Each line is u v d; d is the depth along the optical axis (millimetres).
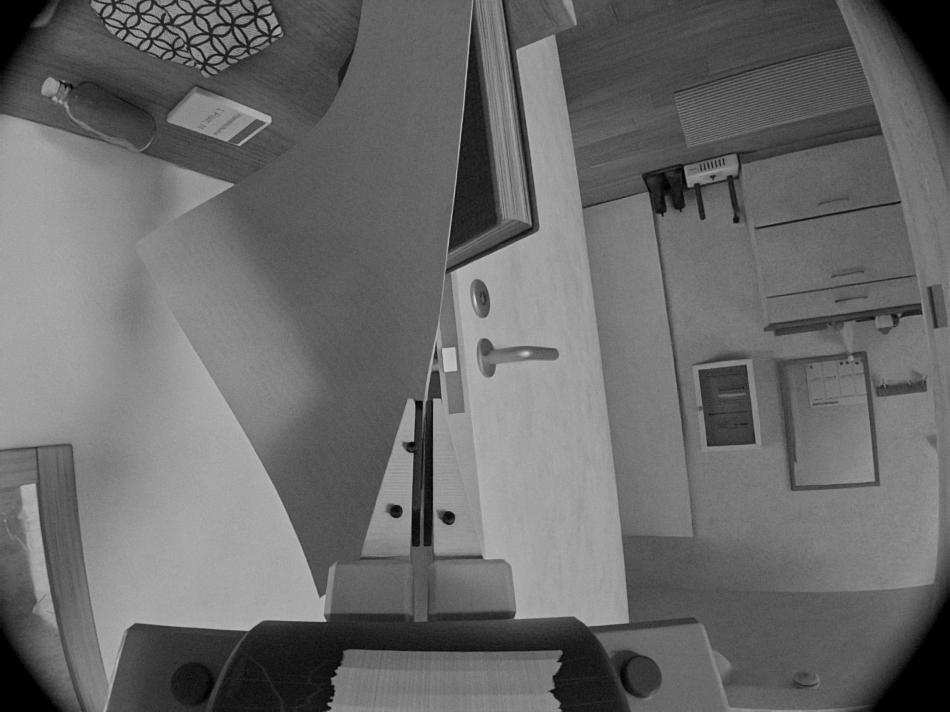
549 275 939
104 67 334
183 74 365
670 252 2816
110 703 57
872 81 1018
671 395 2783
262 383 180
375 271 190
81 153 419
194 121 422
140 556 427
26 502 340
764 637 2061
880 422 2261
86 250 419
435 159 149
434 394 933
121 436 431
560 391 904
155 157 485
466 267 591
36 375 370
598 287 3007
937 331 942
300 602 588
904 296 2016
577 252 1212
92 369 414
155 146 464
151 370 466
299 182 239
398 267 181
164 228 235
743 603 2425
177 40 322
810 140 2260
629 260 2916
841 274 2132
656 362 2829
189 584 466
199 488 495
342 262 199
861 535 2280
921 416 2158
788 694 1109
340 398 170
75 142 414
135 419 445
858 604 2132
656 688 64
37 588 332
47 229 388
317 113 455
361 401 166
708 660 69
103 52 317
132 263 460
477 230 238
